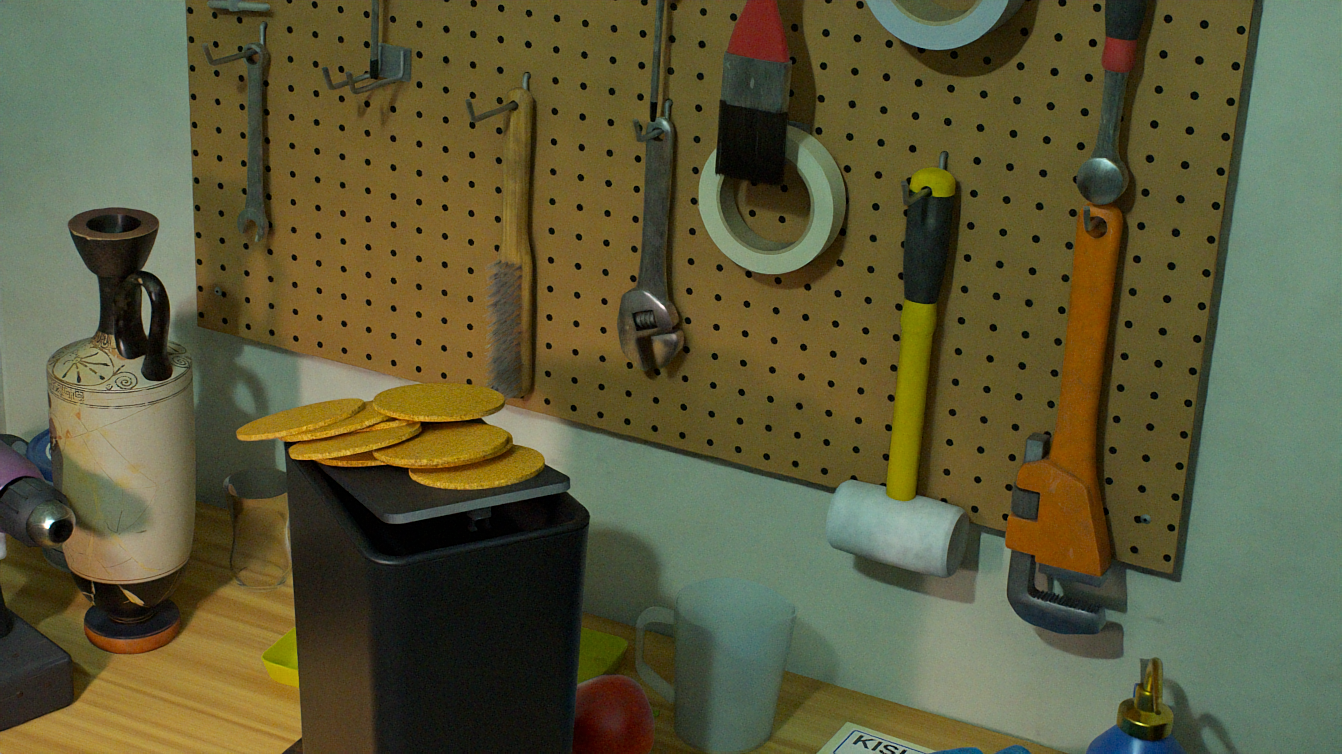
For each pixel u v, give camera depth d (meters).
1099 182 1.712
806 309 1.894
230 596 2.102
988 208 1.795
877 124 1.813
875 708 1.977
